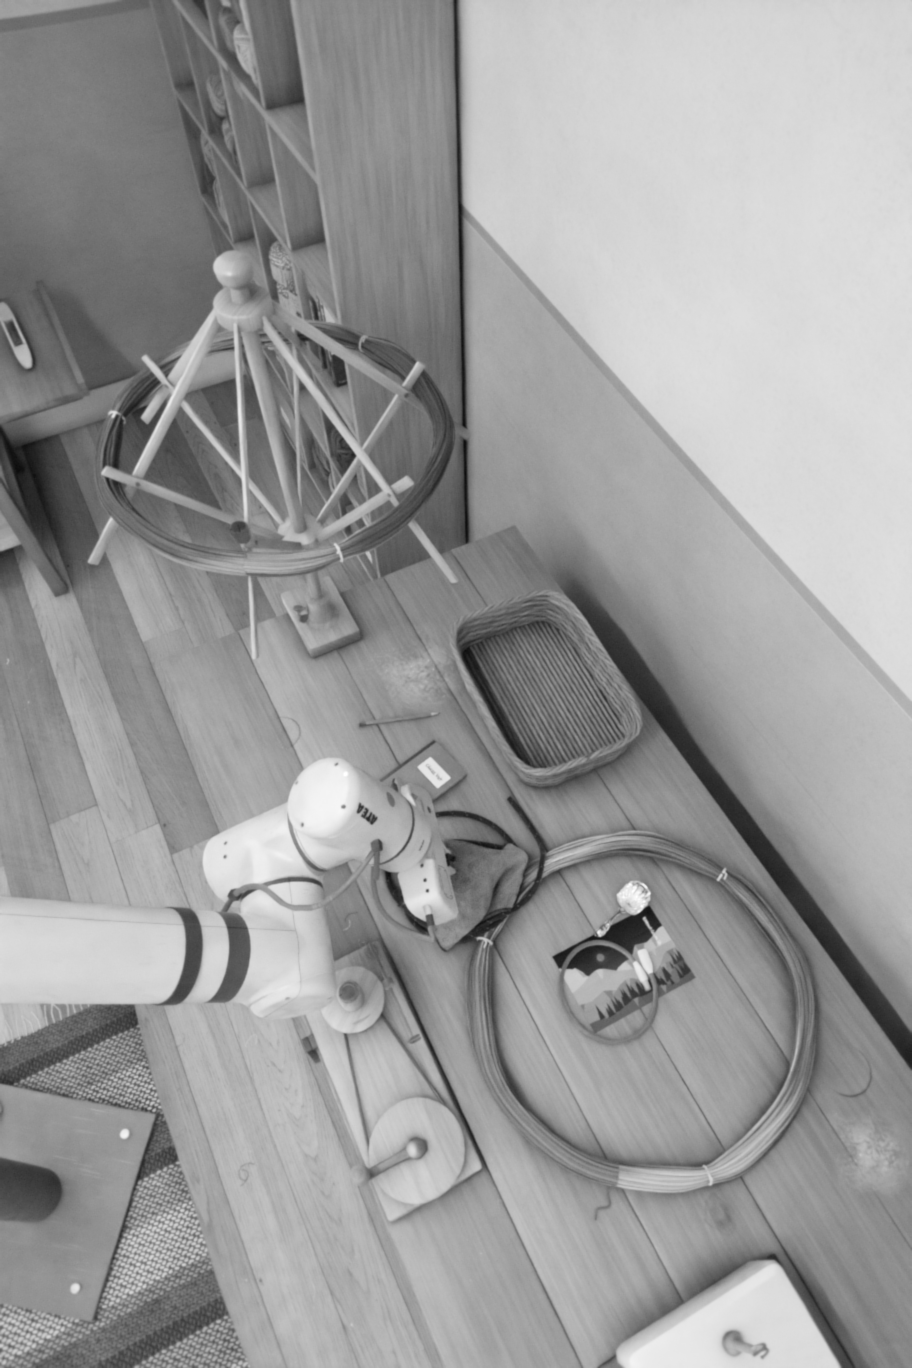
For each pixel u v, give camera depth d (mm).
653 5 1067
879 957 1475
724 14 977
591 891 1425
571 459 1758
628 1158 1229
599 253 1391
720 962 1368
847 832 1412
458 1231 1184
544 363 1702
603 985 1348
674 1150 1234
